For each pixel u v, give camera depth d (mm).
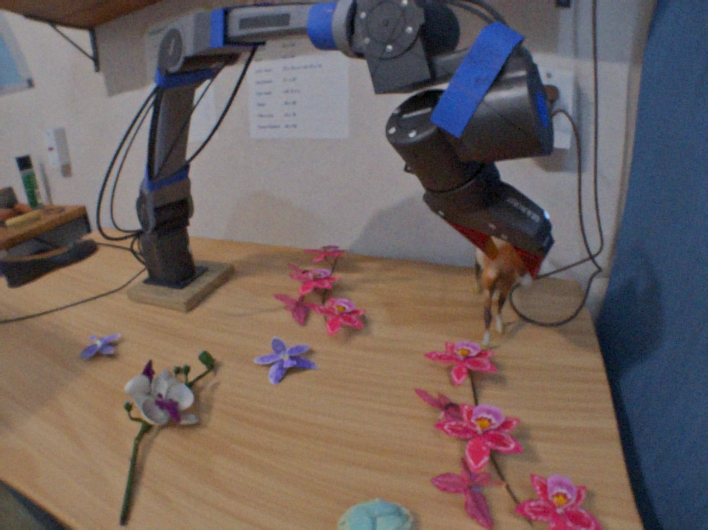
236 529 254
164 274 594
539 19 481
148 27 704
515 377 409
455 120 219
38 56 859
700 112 308
